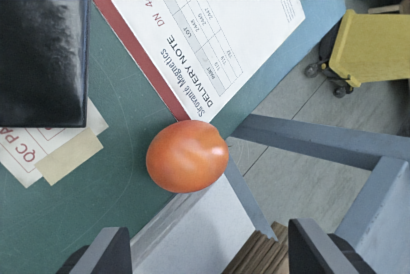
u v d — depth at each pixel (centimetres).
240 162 145.8
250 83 33.6
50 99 20.4
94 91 23.4
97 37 23.0
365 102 214.7
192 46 28.0
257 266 72.1
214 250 63.1
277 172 164.7
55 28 20.2
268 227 83.2
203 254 61.3
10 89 18.9
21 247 21.9
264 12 33.0
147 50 25.4
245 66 32.5
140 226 27.7
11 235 21.4
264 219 81.6
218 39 29.7
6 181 20.7
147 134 26.8
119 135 25.2
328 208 205.1
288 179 171.9
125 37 24.0
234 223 65.6
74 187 23.6
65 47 20.7
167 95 27.1
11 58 18.8
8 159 20.6
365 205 31.5
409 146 34.3
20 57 19.1
